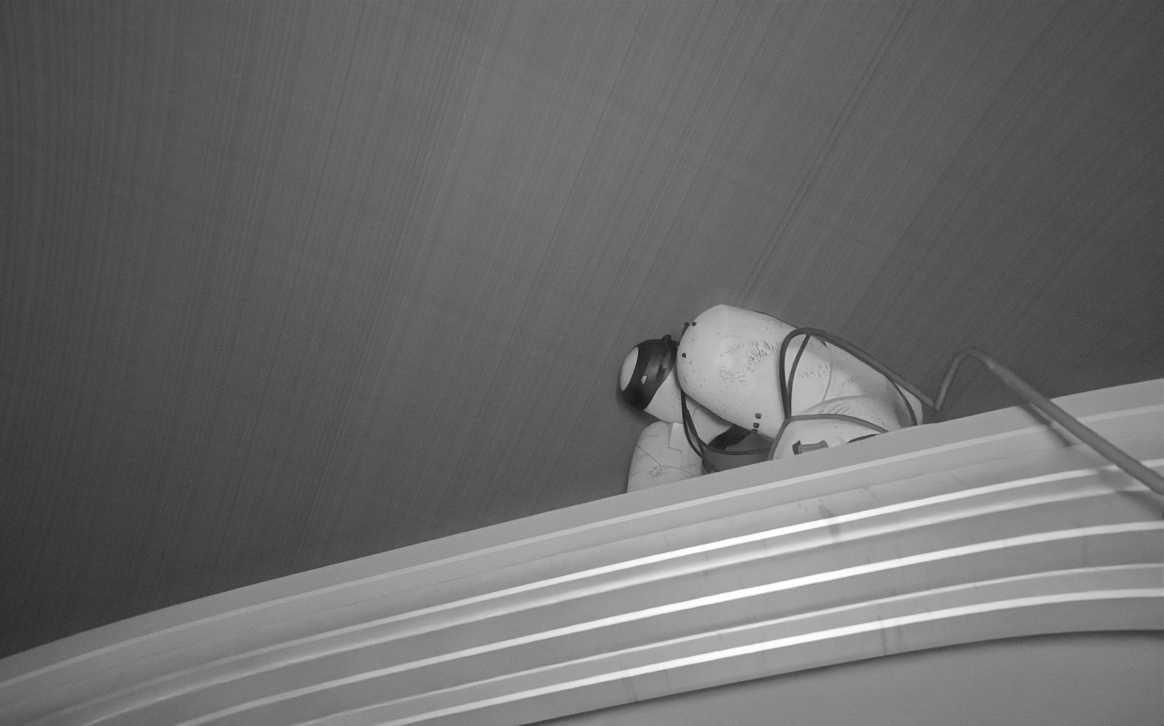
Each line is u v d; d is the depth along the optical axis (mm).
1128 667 325
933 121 1931
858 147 1960
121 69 1903
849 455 292
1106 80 1899
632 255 2095
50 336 2226
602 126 1939
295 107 1928
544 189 2013
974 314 2170
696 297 2151
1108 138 1957
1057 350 2219
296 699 278
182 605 338
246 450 2400
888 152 1966
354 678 275
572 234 2068
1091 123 1940
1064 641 321
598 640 265
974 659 328
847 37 1844
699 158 1974
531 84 1895
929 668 331
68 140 1982
